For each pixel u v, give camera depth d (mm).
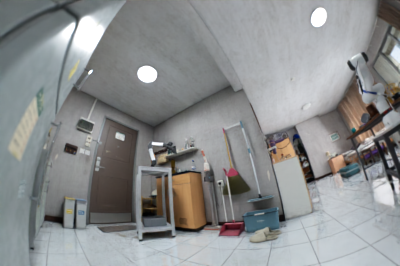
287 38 1460
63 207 953
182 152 2272
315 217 782
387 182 382
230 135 1951
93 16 183
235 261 558
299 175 1190
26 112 107
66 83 310
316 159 3407
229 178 1628
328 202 958
